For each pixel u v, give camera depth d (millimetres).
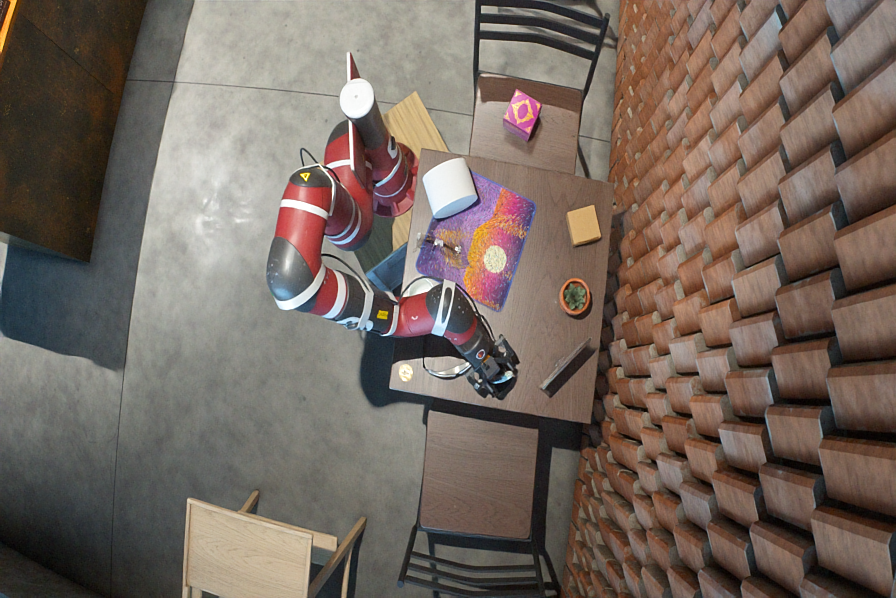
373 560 2469
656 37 1943
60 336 2554
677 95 1591
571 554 2343
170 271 2581
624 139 2291
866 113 665
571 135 2167
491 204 1847
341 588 2457
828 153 746
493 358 1584
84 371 2539
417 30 2677
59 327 2558
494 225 1841
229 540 1727
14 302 2570
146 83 2667
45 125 2089
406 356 1809
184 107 2652
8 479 2486
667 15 1807
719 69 1255
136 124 2648
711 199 1272
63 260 2588
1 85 1759
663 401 1441
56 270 2584
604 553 1812
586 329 1815
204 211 2605
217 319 2561
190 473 2499
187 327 2558
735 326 1049
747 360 1026
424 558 1848
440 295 1483
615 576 1615
